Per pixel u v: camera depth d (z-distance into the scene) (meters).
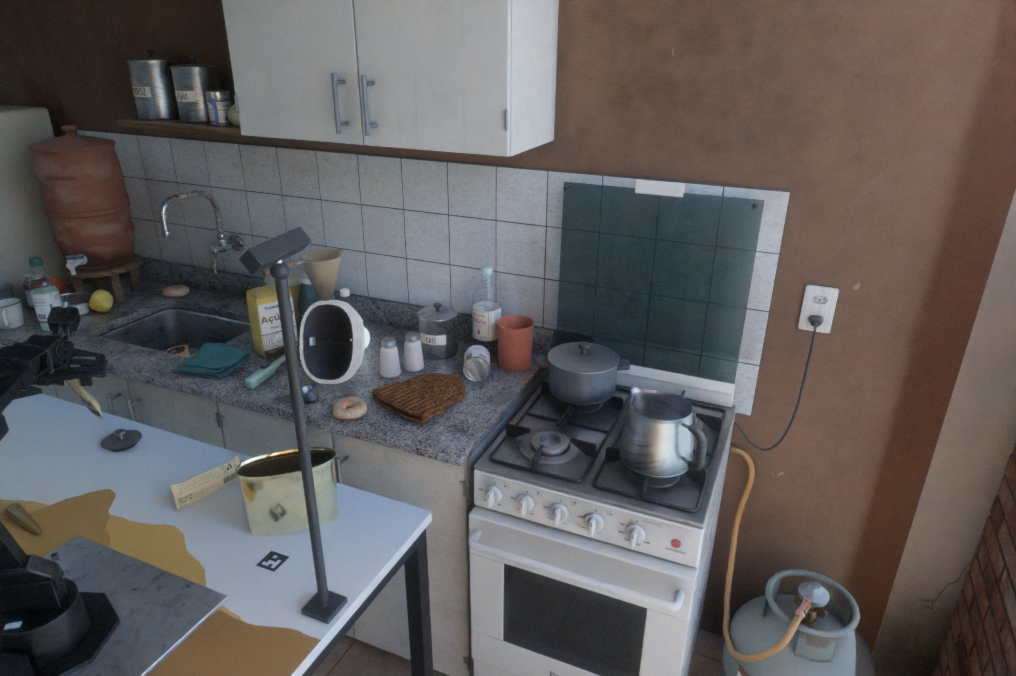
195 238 2.471
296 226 2.264
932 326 1.618
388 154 2.032
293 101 1.730
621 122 1.729
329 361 1.938
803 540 1.961
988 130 1.436
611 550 1.489
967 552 1.785
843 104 1.522
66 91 2.465
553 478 1.526
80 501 1.540
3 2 2.426
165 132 2.350
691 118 1.659
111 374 2.041
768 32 1.528
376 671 2.066
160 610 1.241
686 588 1.426
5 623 1.107
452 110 1.568
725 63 1.586
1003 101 1.408
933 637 1.912
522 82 1.560
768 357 1.803
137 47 2.260
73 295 2.364
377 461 1.727
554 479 1.523
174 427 2.014
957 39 1.400
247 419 1.868
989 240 1.508
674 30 1.603
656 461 1.449
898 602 1.915
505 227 1.959
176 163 2.373
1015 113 1.407
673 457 1.447
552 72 1.720
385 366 1.887
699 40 1.589
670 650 1.506
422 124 1.611
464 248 2.040
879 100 1.493
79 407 1.921
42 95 2.522
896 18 1.427
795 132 1.581
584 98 1.743
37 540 1.422
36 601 1.124
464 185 1.962
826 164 1.580
